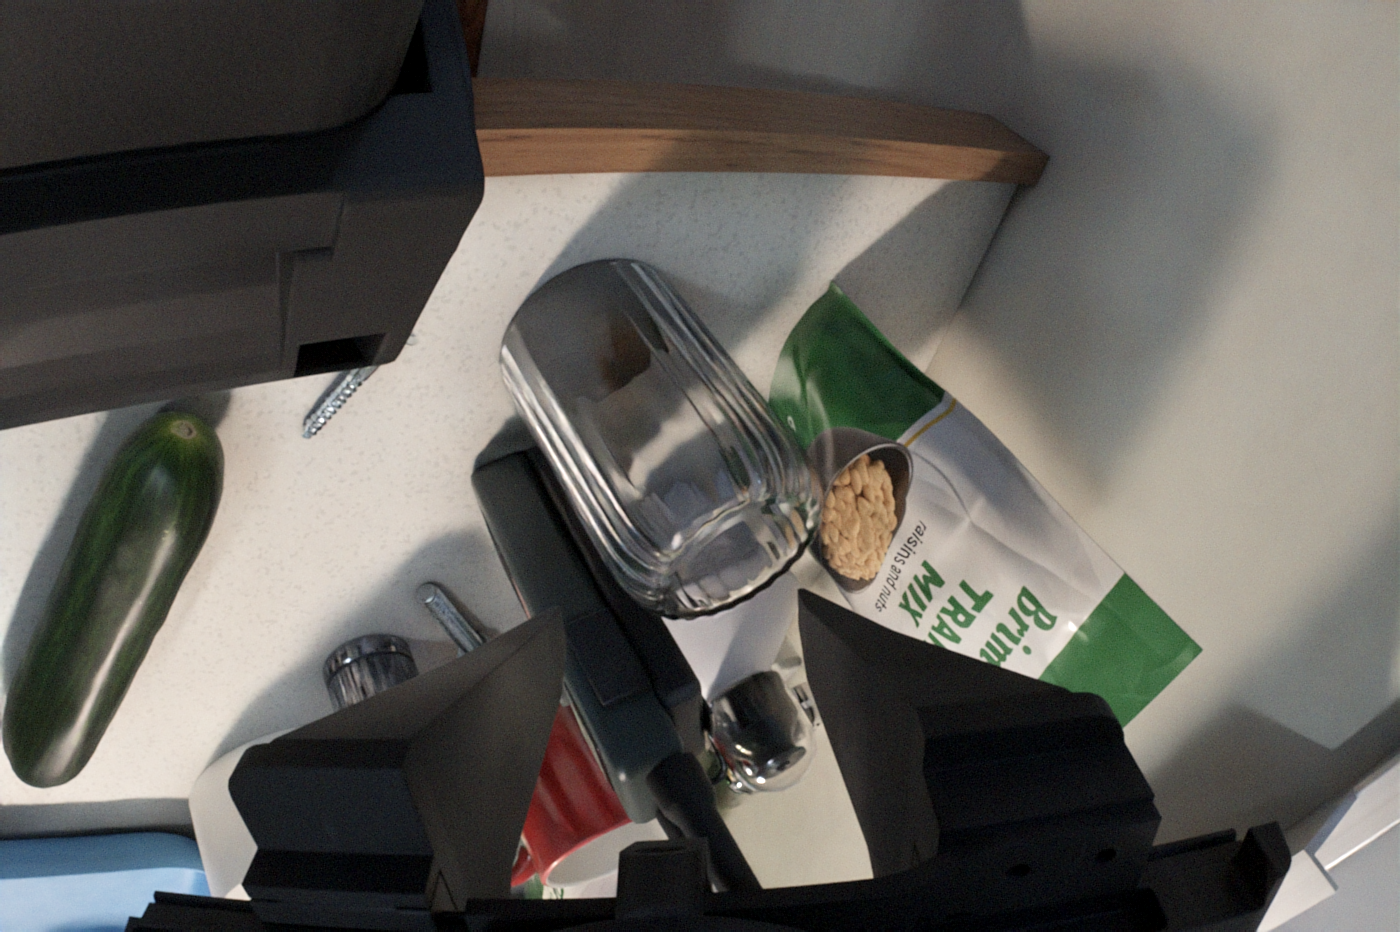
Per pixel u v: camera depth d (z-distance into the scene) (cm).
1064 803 10.0
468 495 31.9
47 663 22.7
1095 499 34.6
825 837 56.4
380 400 26.7
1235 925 10.0
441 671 14.3
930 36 36.8
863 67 40.8
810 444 34.5
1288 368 26.4
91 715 23.9
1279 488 27.4
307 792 11.0
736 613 35.9
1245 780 29.8
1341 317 24.3
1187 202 28.4
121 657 23.1
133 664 23.8
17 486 21.3
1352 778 25.8
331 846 11.4
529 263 25.9
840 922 10.2
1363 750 25.3
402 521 31.1
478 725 13.6
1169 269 29.7
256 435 25.0
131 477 20.3
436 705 12.6
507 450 31.2
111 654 22.8
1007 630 28.6
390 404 27.0
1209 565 30.4
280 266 7.8
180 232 5.7
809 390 33.7
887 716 12.5
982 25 34.2
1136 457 32.5
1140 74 28.7
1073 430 35.0
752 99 27.6
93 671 22.9
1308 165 24.1
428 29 6.6
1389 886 23.4
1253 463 28.2
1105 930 10.6
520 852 40.2
